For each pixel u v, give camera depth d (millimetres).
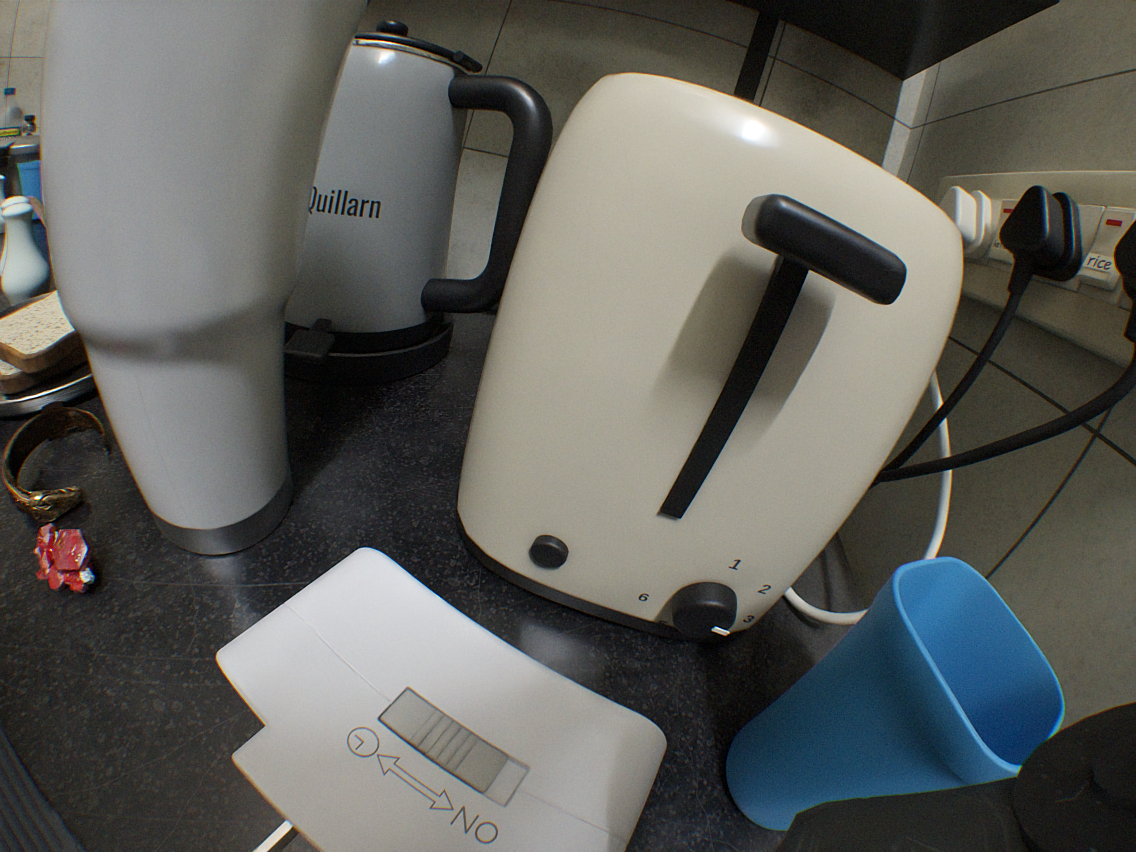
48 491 70
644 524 125
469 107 218
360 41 163
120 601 72
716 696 128
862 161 83
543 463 126
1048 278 105
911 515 199
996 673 60
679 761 101
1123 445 68
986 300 152
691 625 124
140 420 75
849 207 84
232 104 56
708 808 84
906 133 302
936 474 190
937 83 245
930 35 185
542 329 114
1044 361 124
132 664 59
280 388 126
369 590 54
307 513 150
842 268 64
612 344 108
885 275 62
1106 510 69
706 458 110
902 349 91
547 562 135
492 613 143
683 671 138
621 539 129
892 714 53
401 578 58
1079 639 58
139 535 96
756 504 114
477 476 144
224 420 96
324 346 197
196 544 104
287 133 75
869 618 75
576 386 114
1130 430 66
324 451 185
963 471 167
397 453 205
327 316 223
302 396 214
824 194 85
